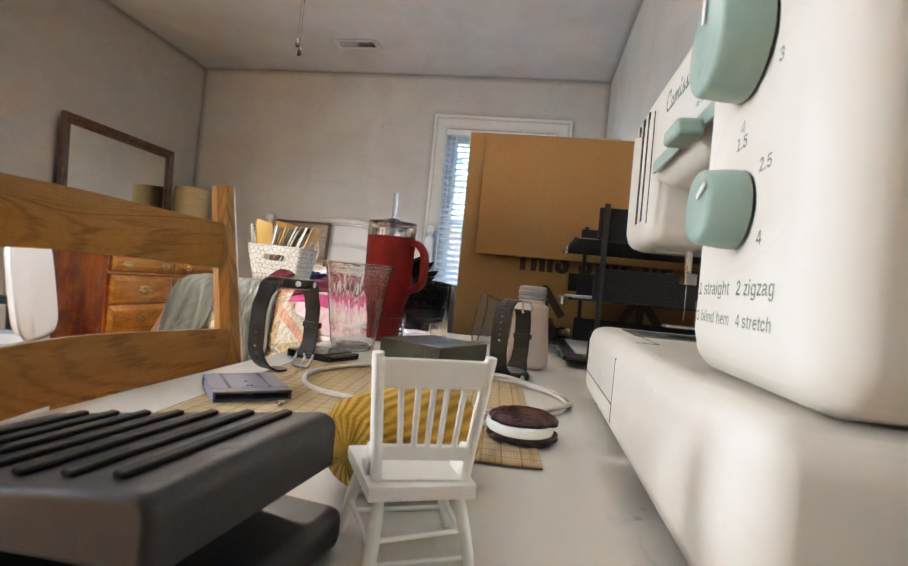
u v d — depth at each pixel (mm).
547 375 635
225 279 585
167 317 2085
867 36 137
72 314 2870
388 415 233
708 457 165
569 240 1017
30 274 1797
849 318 135
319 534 176
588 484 281
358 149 4044
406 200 3978
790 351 147
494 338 562
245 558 151
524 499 253
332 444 189
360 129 4044
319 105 4099
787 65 164
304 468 171
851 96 138
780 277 155
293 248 2562
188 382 420
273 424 175
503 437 333
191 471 127
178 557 119
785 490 135
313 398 405
